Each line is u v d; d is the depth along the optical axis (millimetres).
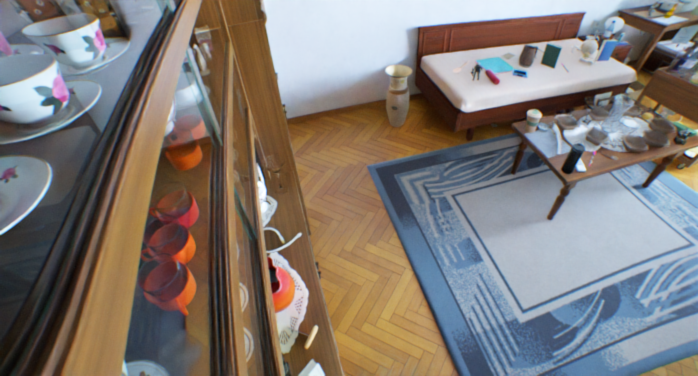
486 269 2031
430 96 2936
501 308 1848
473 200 2423
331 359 1130
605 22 3310
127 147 288
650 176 2342
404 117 2995
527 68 2776
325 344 1168
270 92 1452
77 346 167
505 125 3040
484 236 2202
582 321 1748
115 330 201
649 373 1551
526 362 1626
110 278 211
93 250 208
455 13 2829
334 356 1137
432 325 1817
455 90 2549
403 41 2905
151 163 324
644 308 1770
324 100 3123
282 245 1475
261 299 821
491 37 3041
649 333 1675
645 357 1595
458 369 1633
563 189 2043
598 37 3127
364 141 2948
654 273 1917
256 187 1123
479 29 2949
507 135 2926
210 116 706
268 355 728
